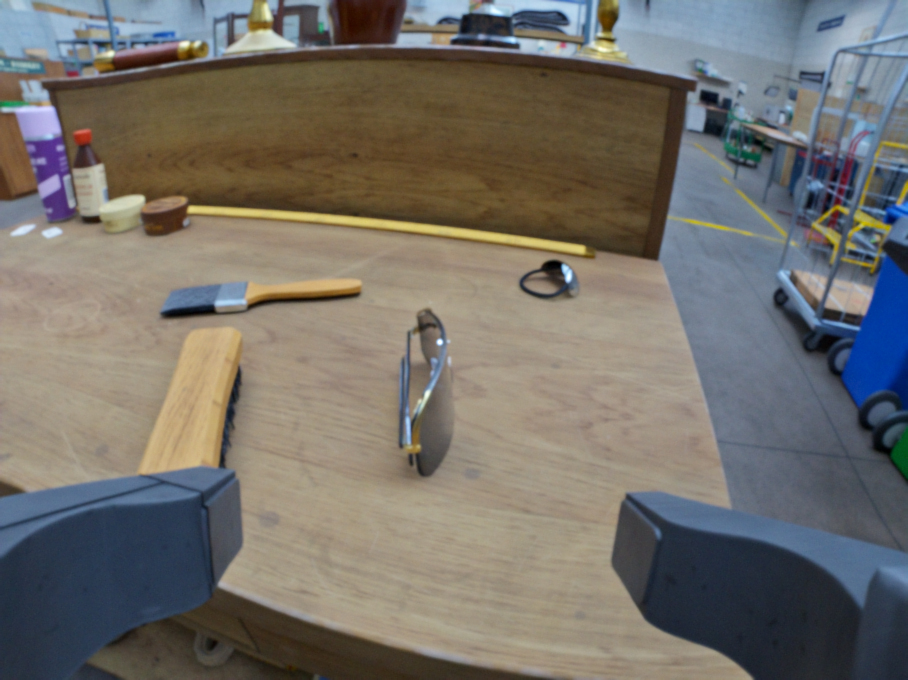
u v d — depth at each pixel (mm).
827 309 2137
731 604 70
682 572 77
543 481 334
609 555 281
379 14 675
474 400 406
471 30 663
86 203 750
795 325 2483
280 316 505
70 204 795
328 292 533
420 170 736
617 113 633
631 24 10928
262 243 677
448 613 246
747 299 2723
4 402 347
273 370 424
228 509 89
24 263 614
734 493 1437
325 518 296
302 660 336
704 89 11293
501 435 372
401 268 619
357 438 360
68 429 331
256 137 760
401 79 672
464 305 544
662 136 633
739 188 5672
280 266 611
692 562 76
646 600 83
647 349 487
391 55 654
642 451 361
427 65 655
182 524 73
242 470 323
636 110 624
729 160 7839
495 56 628
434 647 228
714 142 10106
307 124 733
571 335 502
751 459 1571
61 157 747
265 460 333
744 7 9920
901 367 1558
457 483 329
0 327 453
